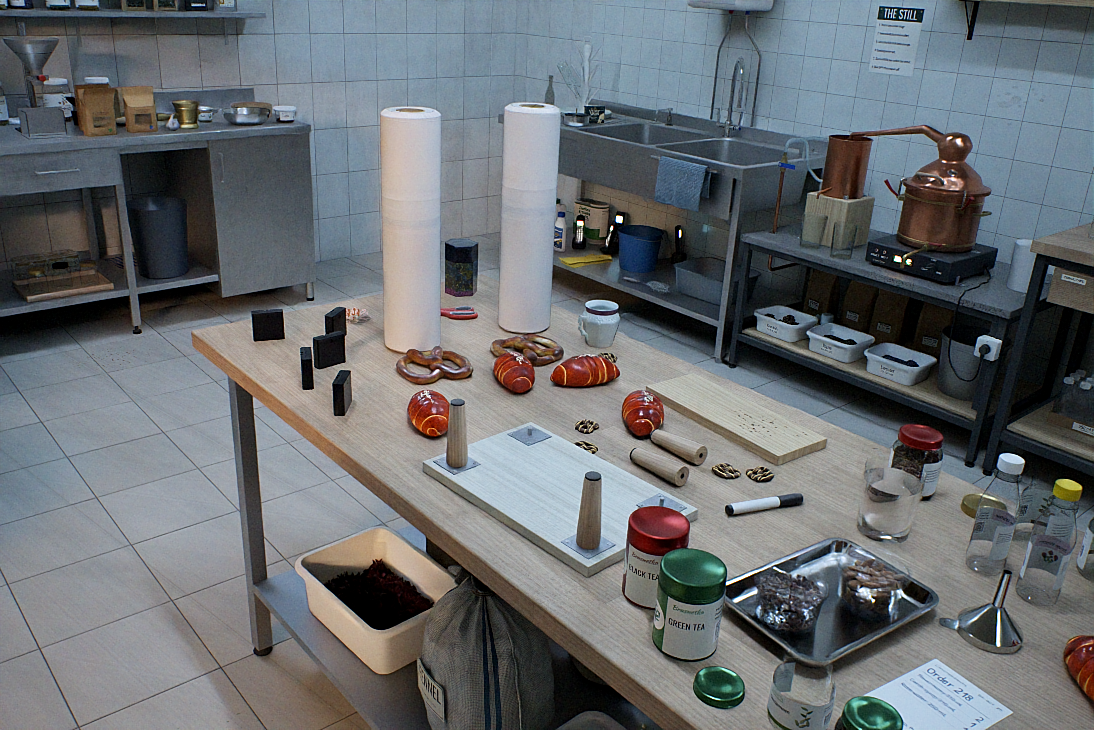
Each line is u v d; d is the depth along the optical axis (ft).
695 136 15.794
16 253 14.607
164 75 15.158
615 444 5.442
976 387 11.155
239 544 9.251
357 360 6.424
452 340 6.846
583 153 15.349
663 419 5.625
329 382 6.068
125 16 13.854
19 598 8.328
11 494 9.908
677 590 3.633
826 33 13.894
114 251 15.551
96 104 12.924
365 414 5.660
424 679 5.816
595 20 17.449
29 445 10.900
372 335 6.868
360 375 6.192
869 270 11.861
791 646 3.724
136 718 7.086
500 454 5.144
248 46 15.872
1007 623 3.887
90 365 13.082
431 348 6.603
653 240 15.833
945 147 11.412
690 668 3.701
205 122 14.545
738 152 15.175
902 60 13.079
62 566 8.793
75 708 7.147
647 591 4.002
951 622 4.033
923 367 12.050
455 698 5.641
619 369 6.480
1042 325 12.399
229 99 15.890
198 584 8.633
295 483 10.375
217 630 8.056
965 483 5.193
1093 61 11.266
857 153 12.384
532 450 5.203
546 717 5.902
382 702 6.333
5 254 14.521
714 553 4.451
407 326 6.467
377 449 5.259
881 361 12.264
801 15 14.147
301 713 7.208
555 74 18.619
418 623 6.512
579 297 16.773
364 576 7.391
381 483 4.952
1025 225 12.291
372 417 5.627
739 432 5.517
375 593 7.053
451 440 4.927
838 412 12.734
